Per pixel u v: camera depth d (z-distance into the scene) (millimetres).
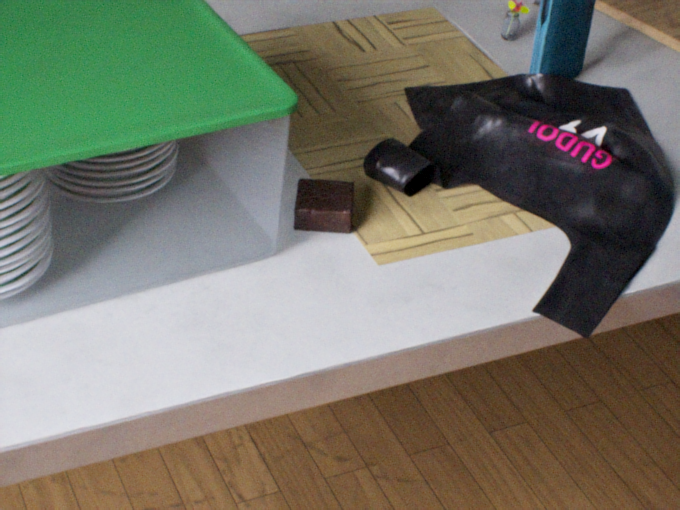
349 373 1157
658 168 1397
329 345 1170
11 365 1122
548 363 2312
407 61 1622
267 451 2092
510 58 1649
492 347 1218
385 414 2179
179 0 1324
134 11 1297
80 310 1189
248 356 1151
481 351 1215
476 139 1433
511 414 2198
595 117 1531
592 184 1371
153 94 1164
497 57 1649
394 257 1283
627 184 1362
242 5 1726
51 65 1196
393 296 1234
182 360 1141
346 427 2148
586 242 1308
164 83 1182
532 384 2263
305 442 2114
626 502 2048
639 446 2153
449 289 1248
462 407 2205
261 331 1180
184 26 1277
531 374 2285
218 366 1137
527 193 1370
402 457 2099
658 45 1704
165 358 1142
